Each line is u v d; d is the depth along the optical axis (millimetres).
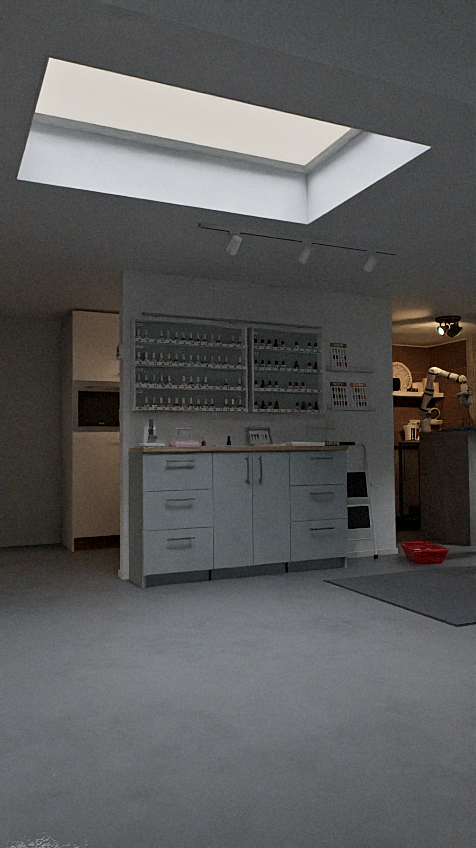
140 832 1446
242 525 4239
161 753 1820
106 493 5544
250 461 4281
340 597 3683
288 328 4843
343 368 4943
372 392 5137
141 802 1569
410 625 3094
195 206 3221
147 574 3963
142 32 1869
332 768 1725
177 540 4051
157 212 3294
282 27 1971
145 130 3077
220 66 2039
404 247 3915
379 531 5113
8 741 1904
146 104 2950
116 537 5607
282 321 4824
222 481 4192
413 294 5130
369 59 2103
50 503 5927
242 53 1973
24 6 1754
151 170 3133
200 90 2175
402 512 6566
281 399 4787
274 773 1702
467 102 2273
